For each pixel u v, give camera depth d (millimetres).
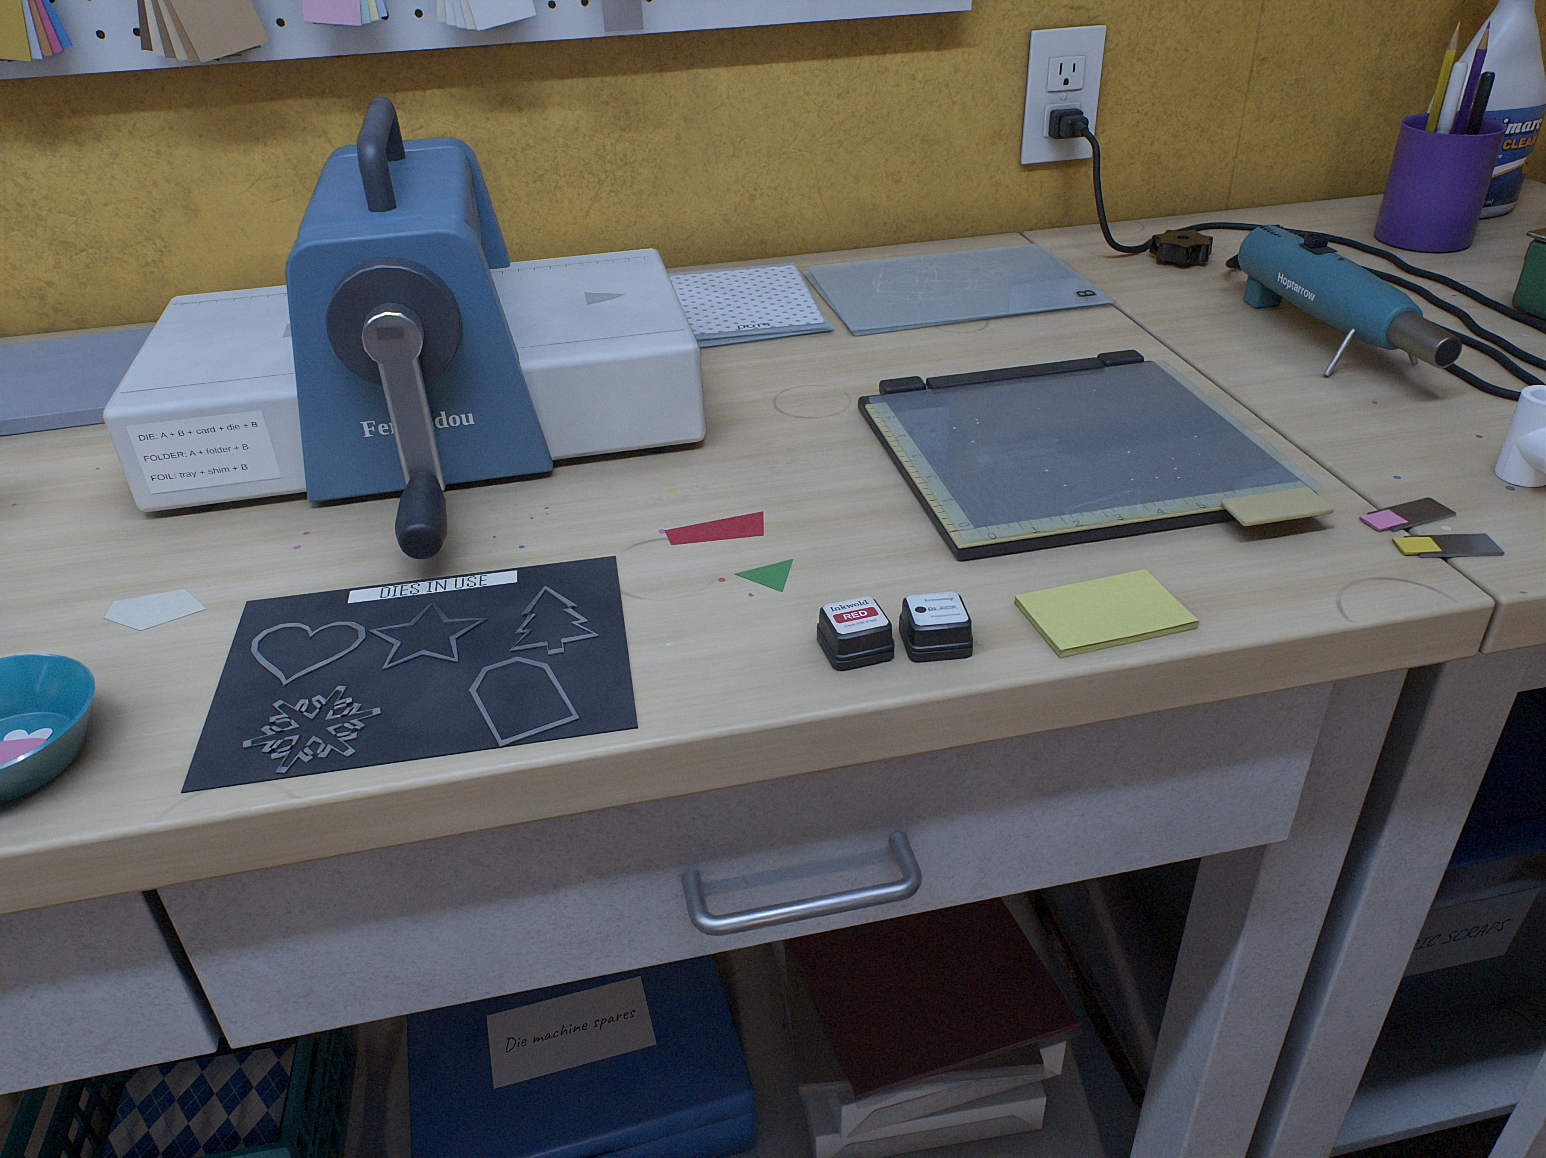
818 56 1007
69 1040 571
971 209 1110
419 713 554
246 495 719
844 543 668
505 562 664
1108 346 889
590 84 980
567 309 784
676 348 728
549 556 667
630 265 855
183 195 960
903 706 553
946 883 647
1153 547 654
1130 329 916
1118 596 608
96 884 509
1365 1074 1144
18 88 896
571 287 820
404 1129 1131
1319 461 733
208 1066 1114
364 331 635
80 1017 564
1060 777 620
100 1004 562
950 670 569
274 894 549
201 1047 592
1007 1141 1100
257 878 541
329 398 685
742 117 1020
